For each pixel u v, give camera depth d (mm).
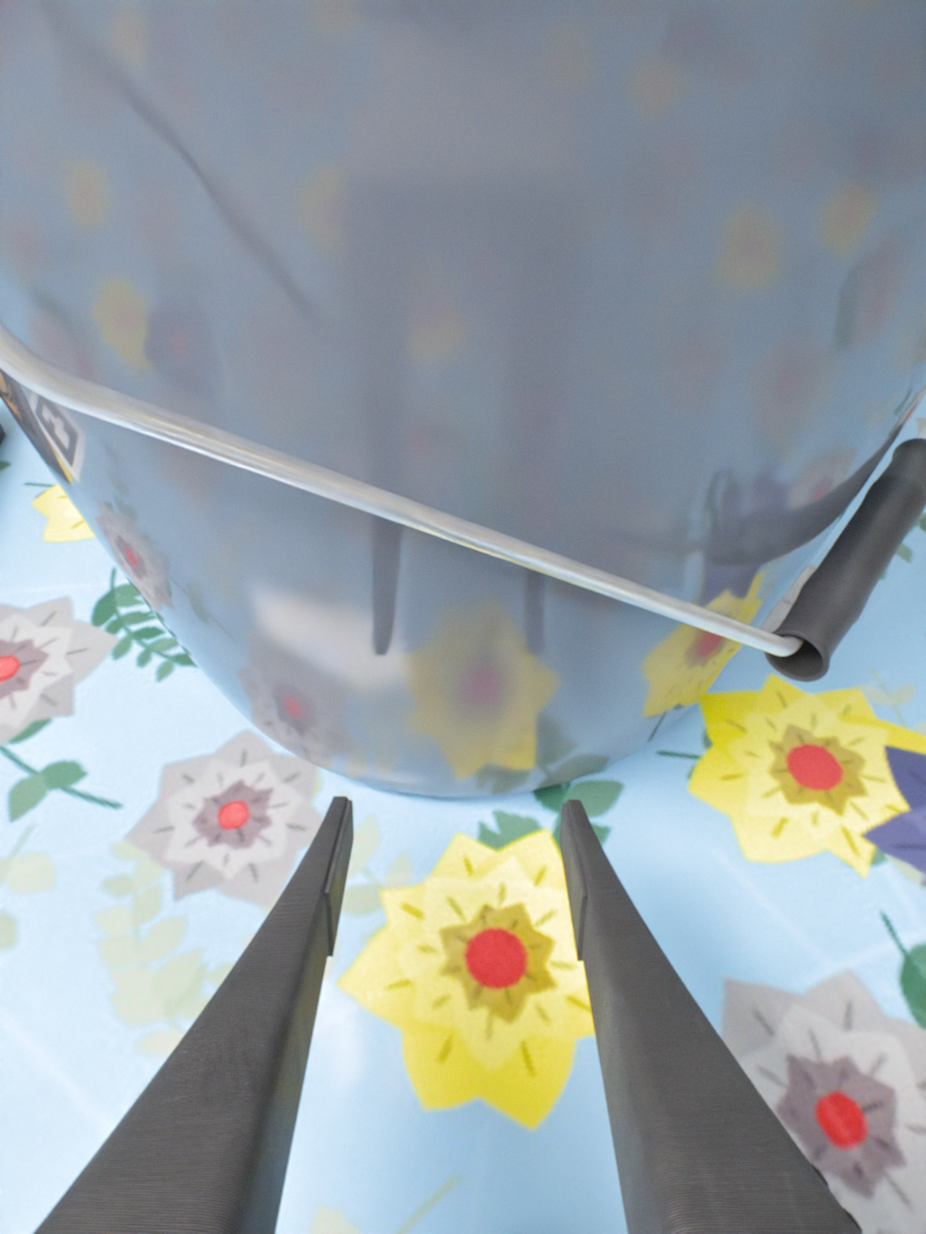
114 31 92
